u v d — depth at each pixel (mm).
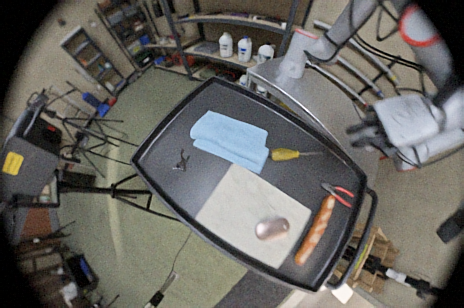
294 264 235
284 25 438
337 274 339
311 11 355
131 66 1572
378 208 599
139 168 287
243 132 323
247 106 363
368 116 132
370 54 322
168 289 787
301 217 271
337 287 163
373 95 561
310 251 224
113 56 1061
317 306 683
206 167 306
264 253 247
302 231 261
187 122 345
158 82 1607
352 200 279
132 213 1021
